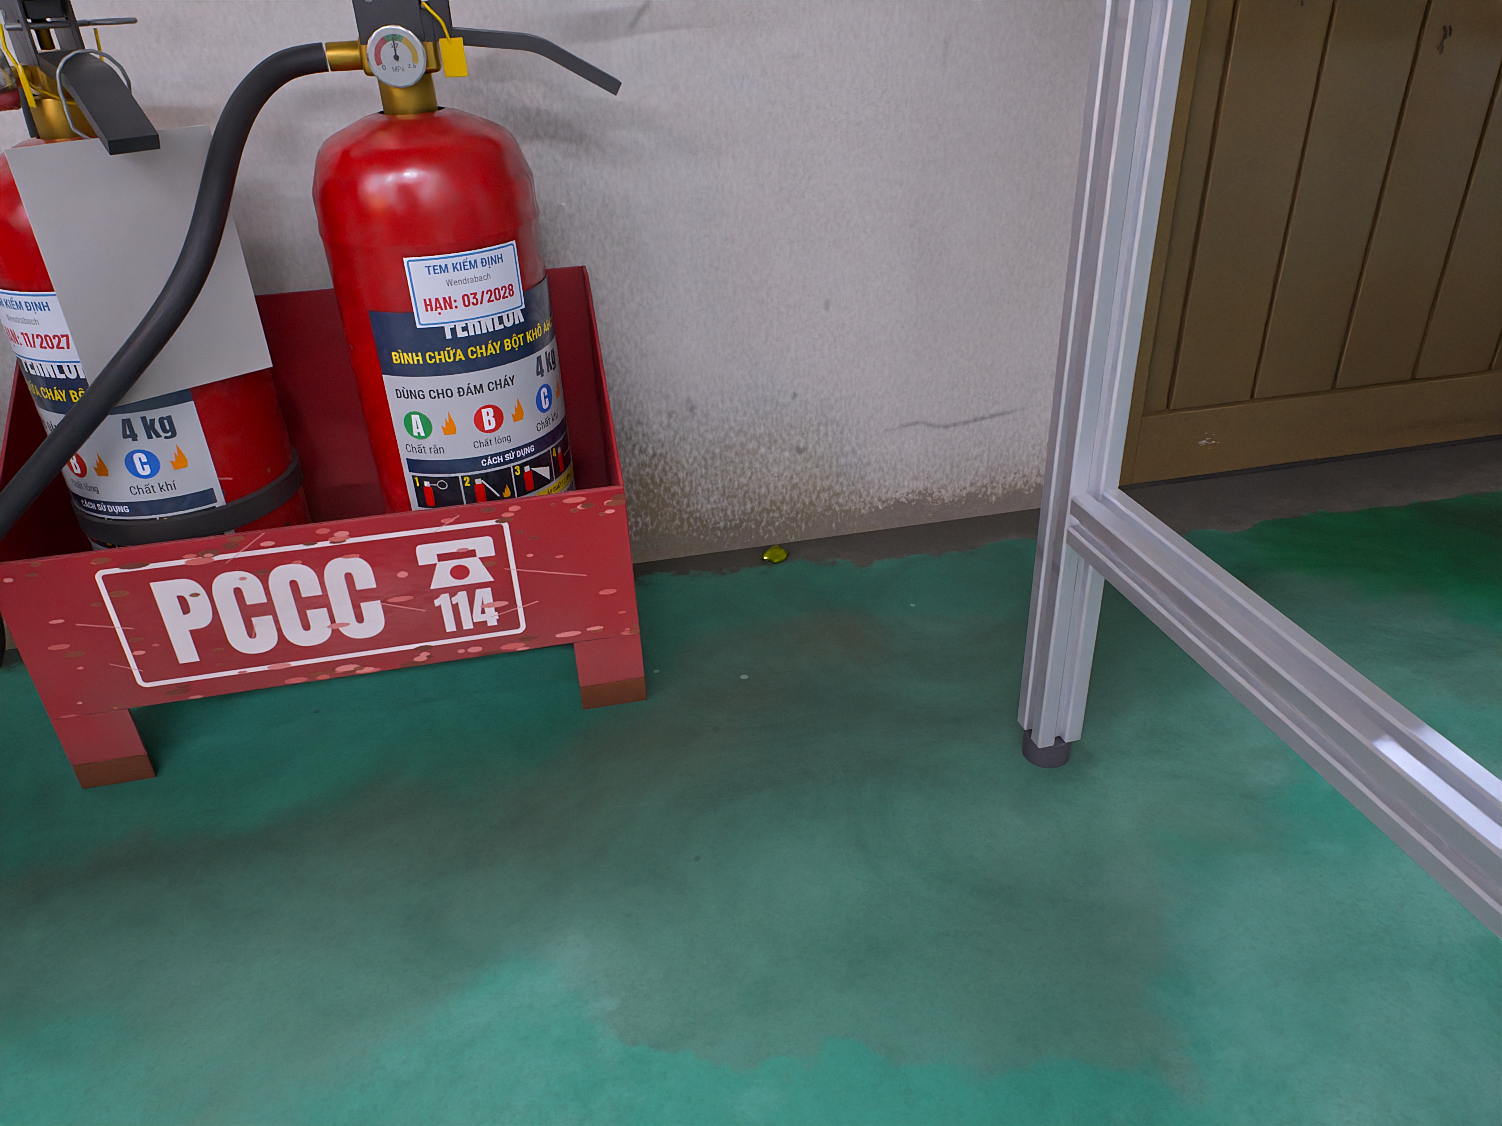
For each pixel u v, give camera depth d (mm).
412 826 717
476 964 617
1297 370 1082
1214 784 723
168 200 620
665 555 1018
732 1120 529
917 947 615
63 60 563
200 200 604
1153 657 852
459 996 598
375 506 917
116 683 729
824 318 936
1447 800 403
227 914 657
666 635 906
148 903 667
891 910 640
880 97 855
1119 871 659
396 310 682
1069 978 593
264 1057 569
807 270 912
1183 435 1081
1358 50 933
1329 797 708
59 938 645
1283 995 579
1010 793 723
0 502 644
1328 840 675
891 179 889
